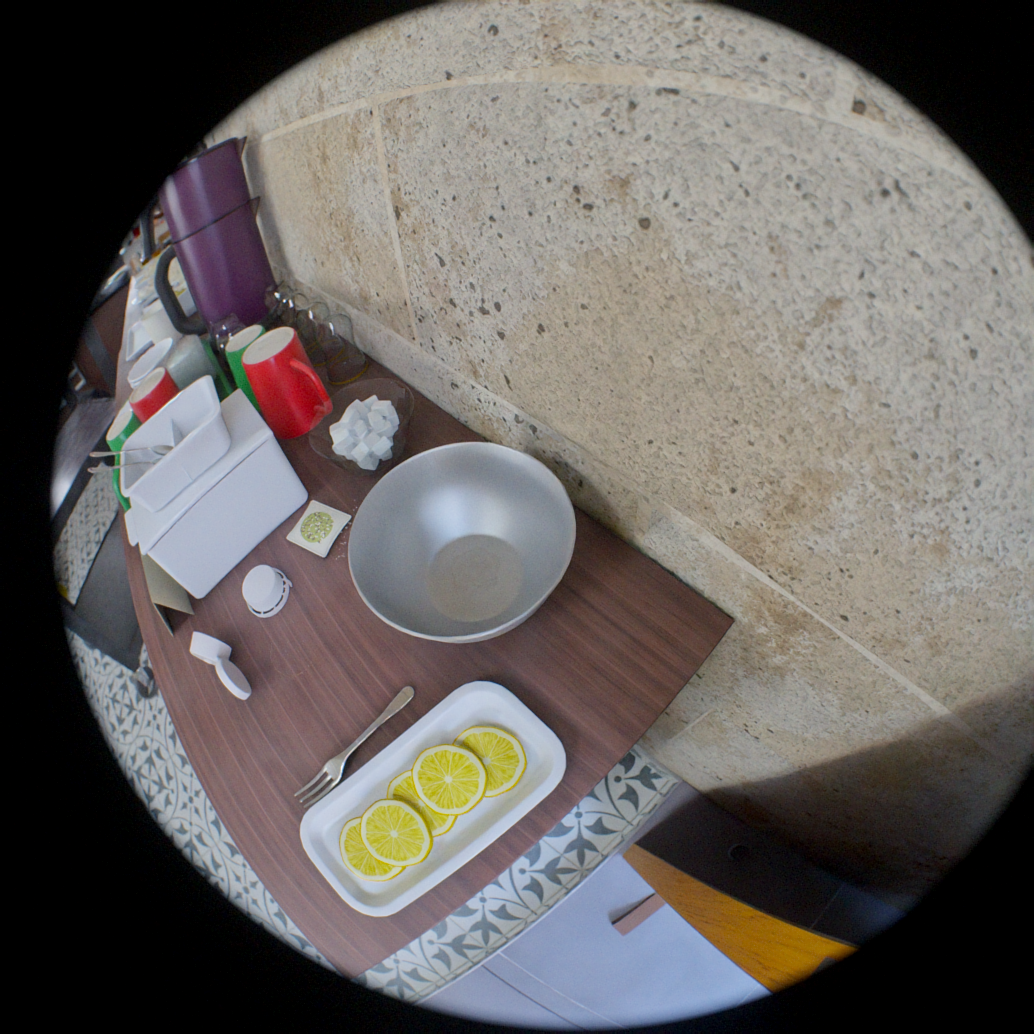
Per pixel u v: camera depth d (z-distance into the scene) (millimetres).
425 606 359
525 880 818
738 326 209
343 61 219
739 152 144
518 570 387
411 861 233
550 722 317
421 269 368
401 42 181
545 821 272
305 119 318
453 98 207
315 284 589
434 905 225
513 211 254
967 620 193
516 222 260
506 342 354
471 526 407
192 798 802
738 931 201
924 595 212
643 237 211
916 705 263
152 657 313
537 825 270
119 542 1098
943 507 177
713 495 302
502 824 257
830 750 391
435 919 218
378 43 188
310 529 404
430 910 222
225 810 241
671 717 659
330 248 474
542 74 167
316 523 408
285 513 413
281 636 346
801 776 477
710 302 211
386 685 328
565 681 336
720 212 172
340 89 250
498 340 360
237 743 281
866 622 260
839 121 106
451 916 742
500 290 317
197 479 322
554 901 781
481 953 681
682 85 135
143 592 355
